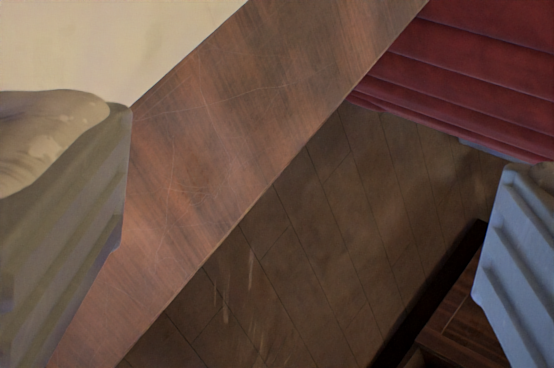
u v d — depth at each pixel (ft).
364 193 6.773
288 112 1.469
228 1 1.185
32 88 0.987
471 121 3.867
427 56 3.654
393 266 7.665
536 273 0.233
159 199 1.296
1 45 0.935
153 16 1.089
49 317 0.203
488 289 0.265
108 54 1.055
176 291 1.410
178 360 5.663
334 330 7.234
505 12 3.231
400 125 6.821
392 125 6.722
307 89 1.487
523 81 3.372
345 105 6.096
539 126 3.524
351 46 1.543
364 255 7.157
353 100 4.570
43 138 0.212
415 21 3.599
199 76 1.266
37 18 0.958
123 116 0.257
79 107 0.239
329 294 6.935
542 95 3.363
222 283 5.730
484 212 8.867
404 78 3.895
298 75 1.452
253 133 1.415
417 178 7.395
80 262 0.219
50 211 0.189
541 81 3.307
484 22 3.321
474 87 3.619
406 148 7.040
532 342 0.229
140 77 1.110
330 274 6.827
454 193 8.109
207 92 1.292
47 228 0.183
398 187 7.183
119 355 1.358
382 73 3.985
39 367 0.192
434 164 7.551
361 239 7.014
